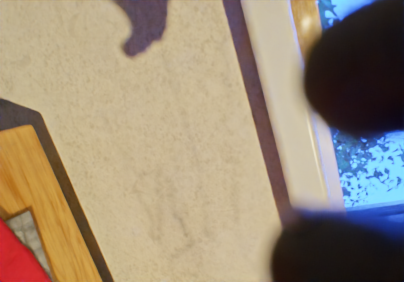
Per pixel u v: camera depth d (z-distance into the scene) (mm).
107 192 276
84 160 271
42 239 217
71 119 260
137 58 229
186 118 235
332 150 381
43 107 263
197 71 221
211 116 230
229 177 242
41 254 209
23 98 266
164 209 267
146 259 290
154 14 216
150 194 265
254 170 235
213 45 213
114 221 285
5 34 250
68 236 242
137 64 231
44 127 270
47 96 259
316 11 202
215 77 220
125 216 280
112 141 258
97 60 237
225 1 202
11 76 261
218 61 216
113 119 251
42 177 230
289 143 182
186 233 269
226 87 220
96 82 244
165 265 287
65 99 256
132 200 272
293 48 166
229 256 266
